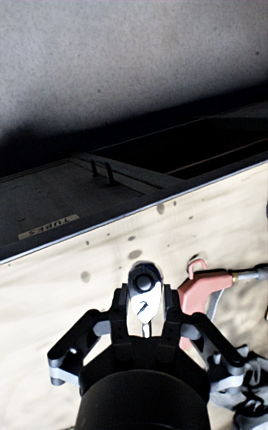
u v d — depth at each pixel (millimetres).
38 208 610
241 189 451
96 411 148
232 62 1407
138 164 1168
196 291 436
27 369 383
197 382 185
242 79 1453
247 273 485
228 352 206
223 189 437
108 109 1231
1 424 388
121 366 192
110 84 1209
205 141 1264
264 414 479
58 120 1164
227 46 1376
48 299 371
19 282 351
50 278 365
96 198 585
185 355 206
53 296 372
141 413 139
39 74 1098
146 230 402
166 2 1215
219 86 1411
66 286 376
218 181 431
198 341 243
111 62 1189
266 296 538
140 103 1279
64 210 562
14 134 1115
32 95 1106
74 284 380
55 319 381
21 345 371
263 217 485
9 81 1065
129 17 1173
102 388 159
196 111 1395
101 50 1163
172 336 214
